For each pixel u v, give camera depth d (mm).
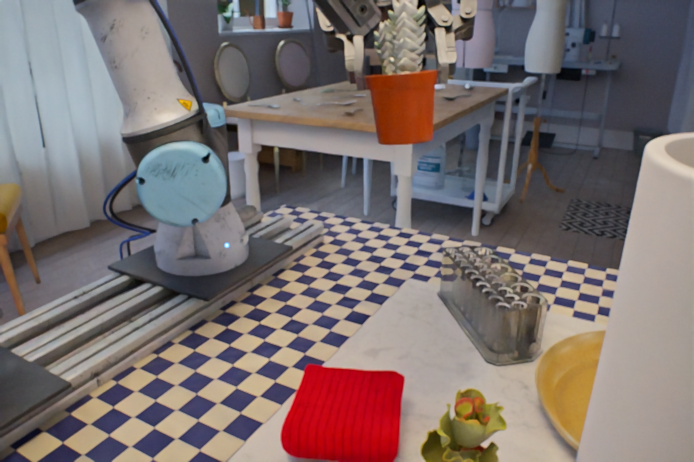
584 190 3624
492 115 2617
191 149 531
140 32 505
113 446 466
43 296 2201
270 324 657
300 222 980
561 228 2952
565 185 3728
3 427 437
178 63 3064
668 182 199
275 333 639
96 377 536
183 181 539
